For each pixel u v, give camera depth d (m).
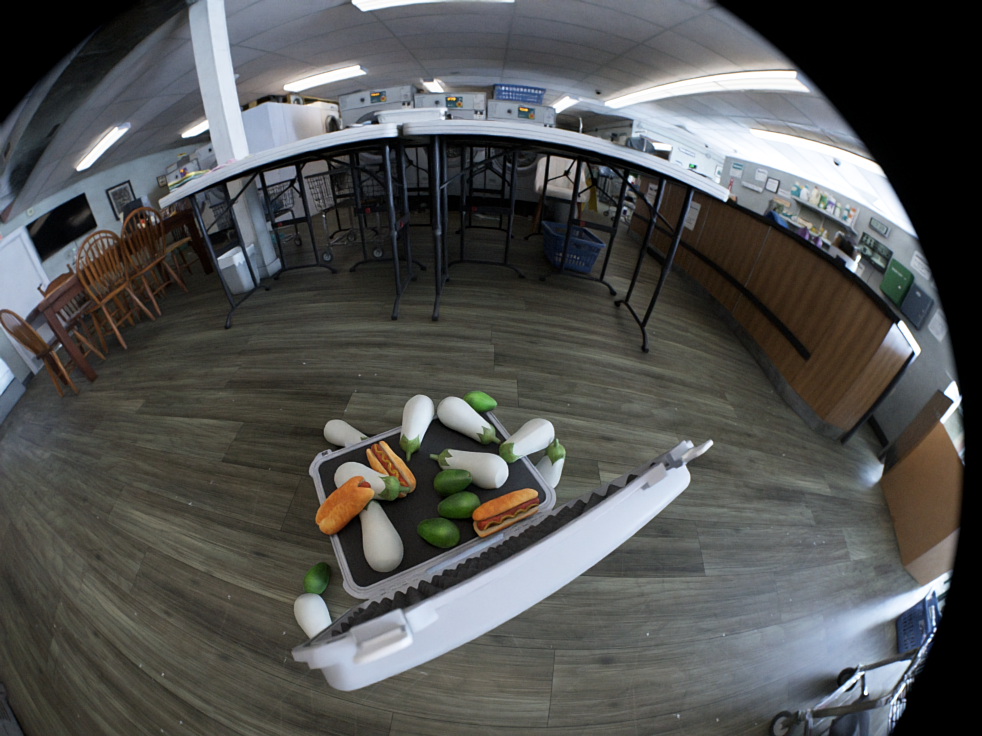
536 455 0.873
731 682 0.418
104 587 0.624
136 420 1.084
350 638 0.189
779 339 1.002
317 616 0.575
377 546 0.528
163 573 0.676
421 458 0.729
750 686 0.389
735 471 0.792
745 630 0.487
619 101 2.184
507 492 0.666
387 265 1.816
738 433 0.895
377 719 0.500
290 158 1.052
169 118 1.560
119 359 1.534
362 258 1.953
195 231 1.961
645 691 0.473
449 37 1.280
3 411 1.508
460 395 1.028
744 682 0.403
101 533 0.739
